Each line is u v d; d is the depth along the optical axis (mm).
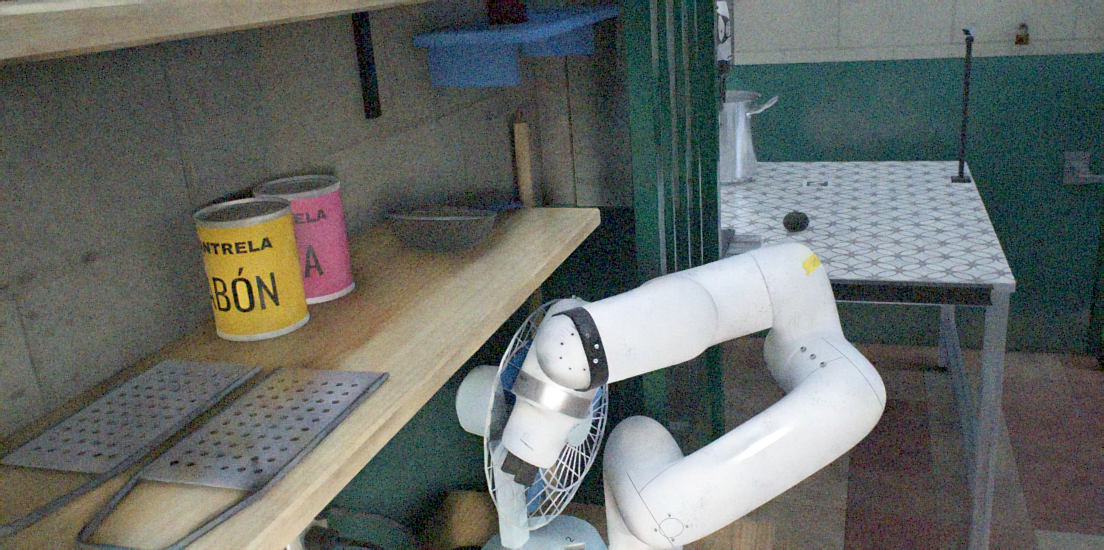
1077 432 3101
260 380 737
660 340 853
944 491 2828
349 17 1117
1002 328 2251
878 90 3563
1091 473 2866
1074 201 3487
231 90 917
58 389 732
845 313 3876
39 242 711
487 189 1530
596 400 1130
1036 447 3030
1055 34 3331
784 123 3704
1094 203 3469
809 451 850
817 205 2953
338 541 977
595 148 1745
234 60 920
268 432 655
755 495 857
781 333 945
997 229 3598
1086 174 3296
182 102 853
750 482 850
